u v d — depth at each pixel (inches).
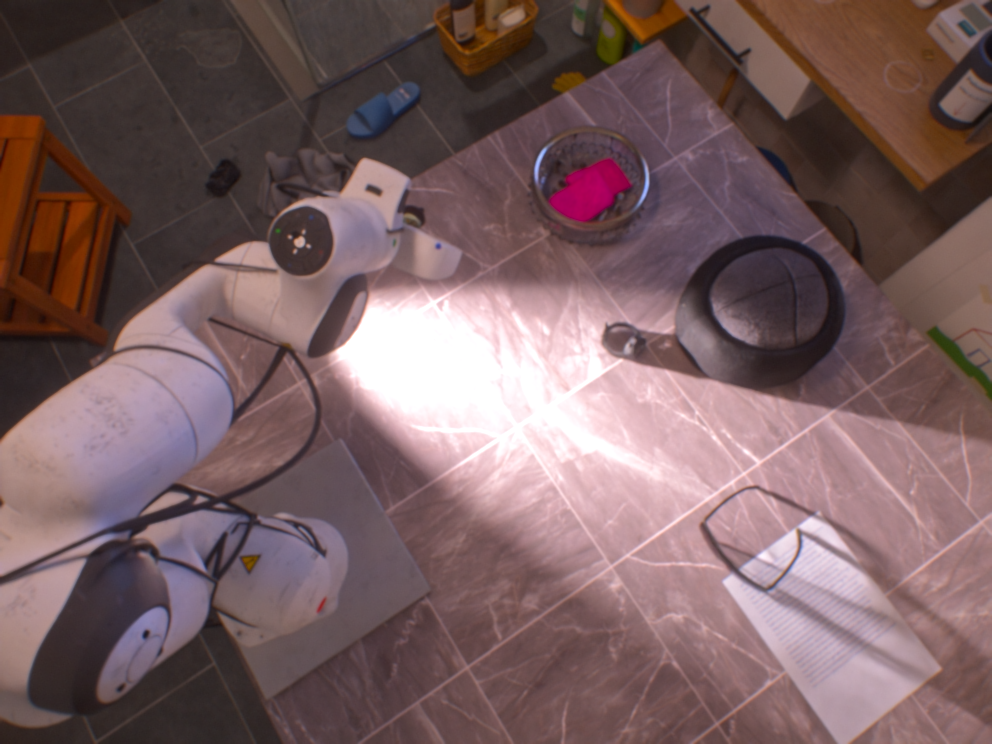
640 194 50.10
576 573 45.62
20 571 18.22
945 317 51.67
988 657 43.99
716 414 48.66
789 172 79.34
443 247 34.64
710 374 48.58
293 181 83.10
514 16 87.49
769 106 76.22
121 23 93.51
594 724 43.01
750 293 44.84
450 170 54.46
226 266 29.45
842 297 46.56
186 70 91.23
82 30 93.21
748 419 48.54
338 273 28.56
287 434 48.43
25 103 89.90
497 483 47.36
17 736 68.42
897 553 45.86
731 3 52.87
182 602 25.98
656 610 44.92
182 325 24.98
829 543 46.06
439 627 44.71
